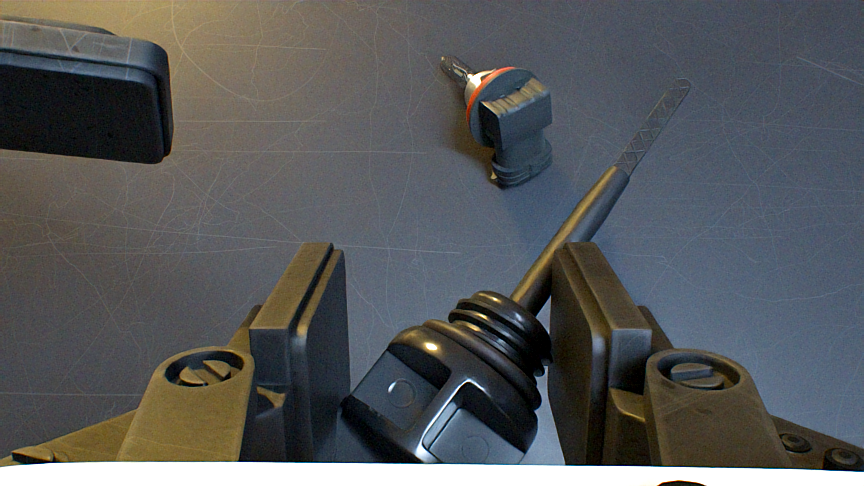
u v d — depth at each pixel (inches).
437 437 4.76
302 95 11.23
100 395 9.39
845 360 10.16
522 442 4.56
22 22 4.64
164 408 3.07
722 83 11.78
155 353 9.64
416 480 2.13
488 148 11.08
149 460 2.71
